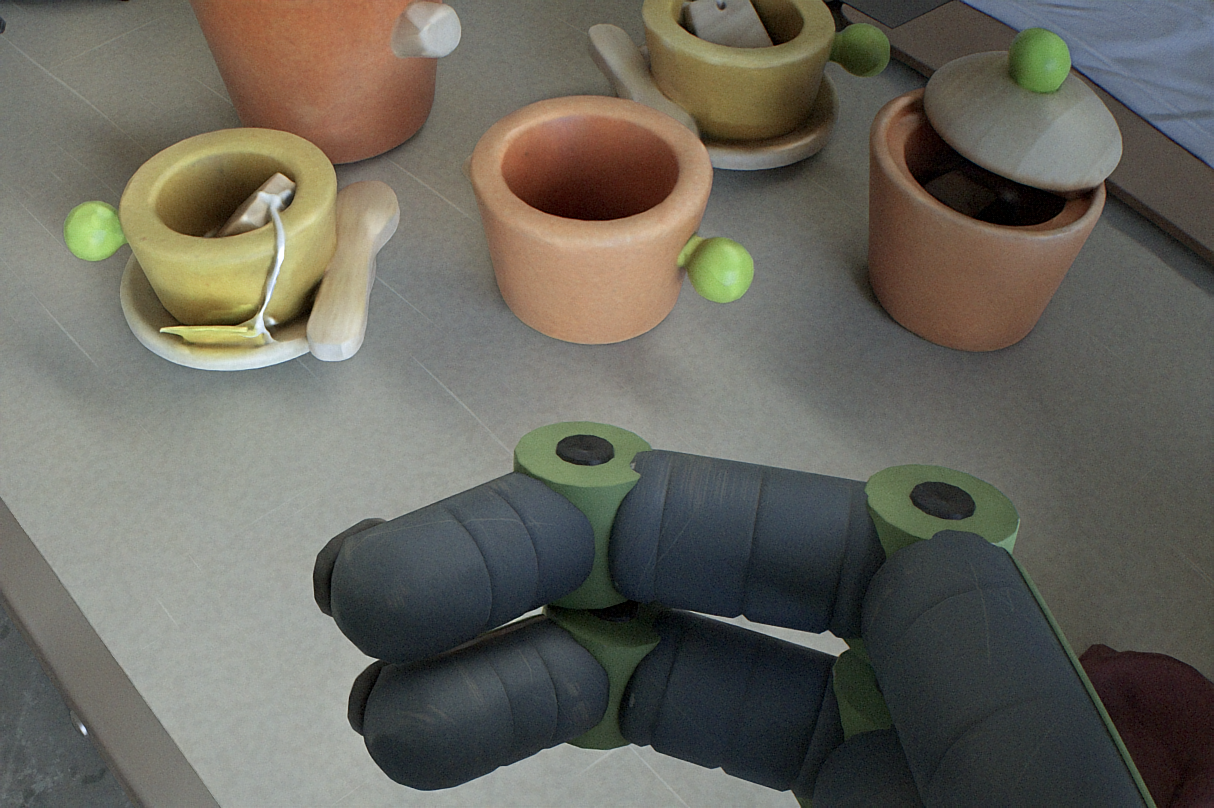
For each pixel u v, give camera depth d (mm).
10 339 340
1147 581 238
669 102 320
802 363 286
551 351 301
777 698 124
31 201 372
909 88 333
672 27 305
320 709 263
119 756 267
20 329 341
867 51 294
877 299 292
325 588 126
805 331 291
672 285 284
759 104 303
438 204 337
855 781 116
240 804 255
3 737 1314
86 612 287
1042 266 244
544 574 124
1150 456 253
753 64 292
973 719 92
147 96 391
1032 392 269
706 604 125
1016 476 258
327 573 125
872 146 259
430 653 123
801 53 291
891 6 342
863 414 275
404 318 316
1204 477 248
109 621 284
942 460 264
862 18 342
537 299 290
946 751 94
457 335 310
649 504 122
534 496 124
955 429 268
